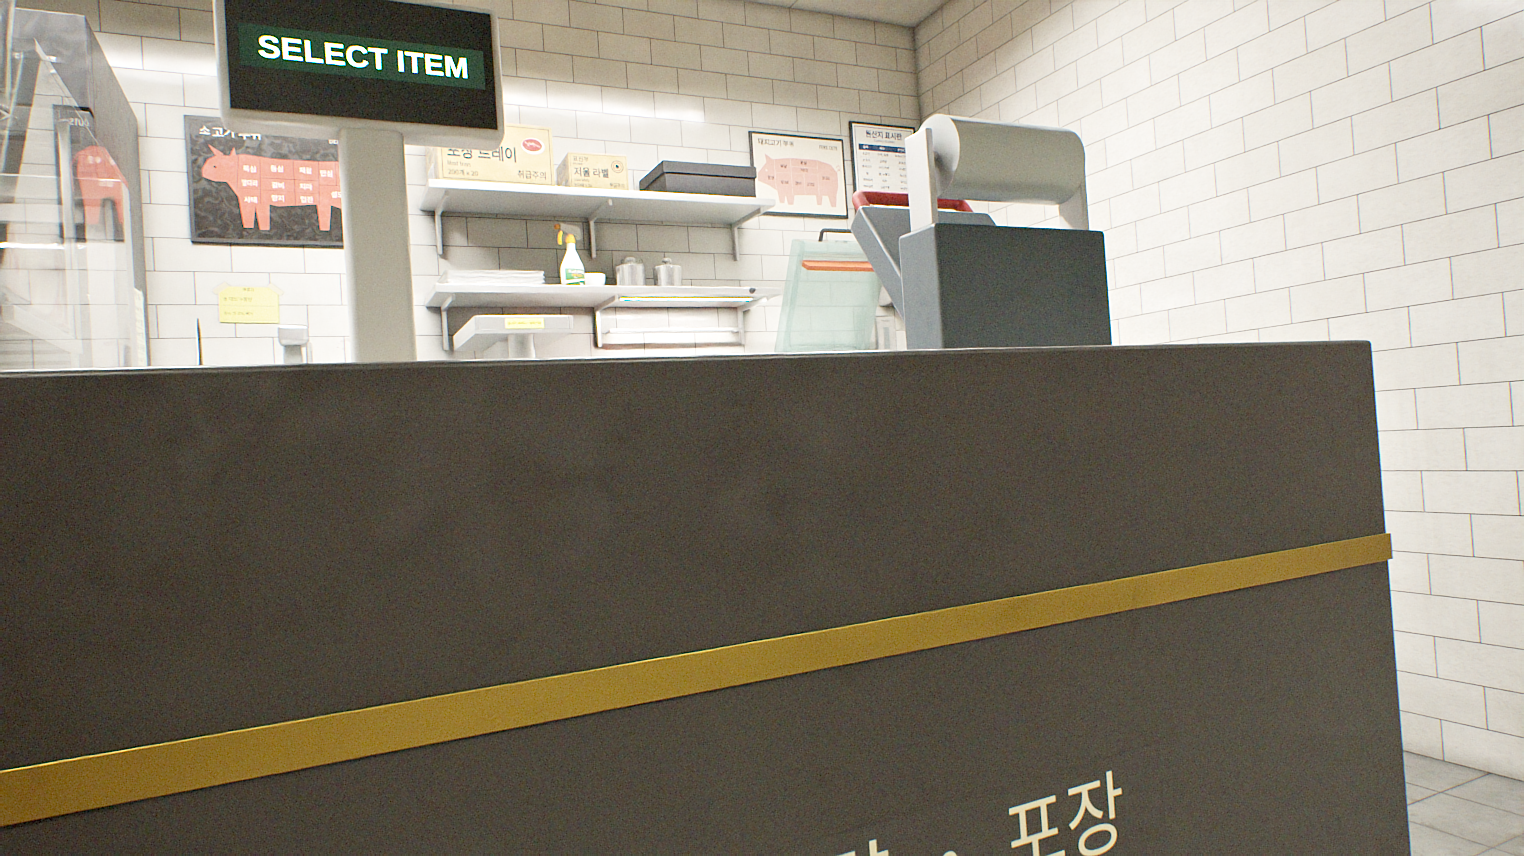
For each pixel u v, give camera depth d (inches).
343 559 23.23
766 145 143.82
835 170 149.02
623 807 26.03
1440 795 81.05
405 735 23.56
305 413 23.00
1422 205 87.71
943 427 31.34
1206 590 36.29
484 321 104.08
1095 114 122.84
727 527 27.77
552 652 25.37
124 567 21.26
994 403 32.32
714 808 27.20
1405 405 90.02
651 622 26.62
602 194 120.85
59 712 20.62
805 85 147.91
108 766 20.87
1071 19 125.72
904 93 156.15
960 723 31.11
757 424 28.34
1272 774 37.64
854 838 29.15
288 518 22.74
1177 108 111.42
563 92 130.84
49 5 105.49
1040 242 50.58
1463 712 86.87
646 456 26.77
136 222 103.59
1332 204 95.34
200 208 110.59
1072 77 126.11
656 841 26.40
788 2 145.41
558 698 25.26
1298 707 38.50
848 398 29.78
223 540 22.13
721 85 141.52
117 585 21.18
